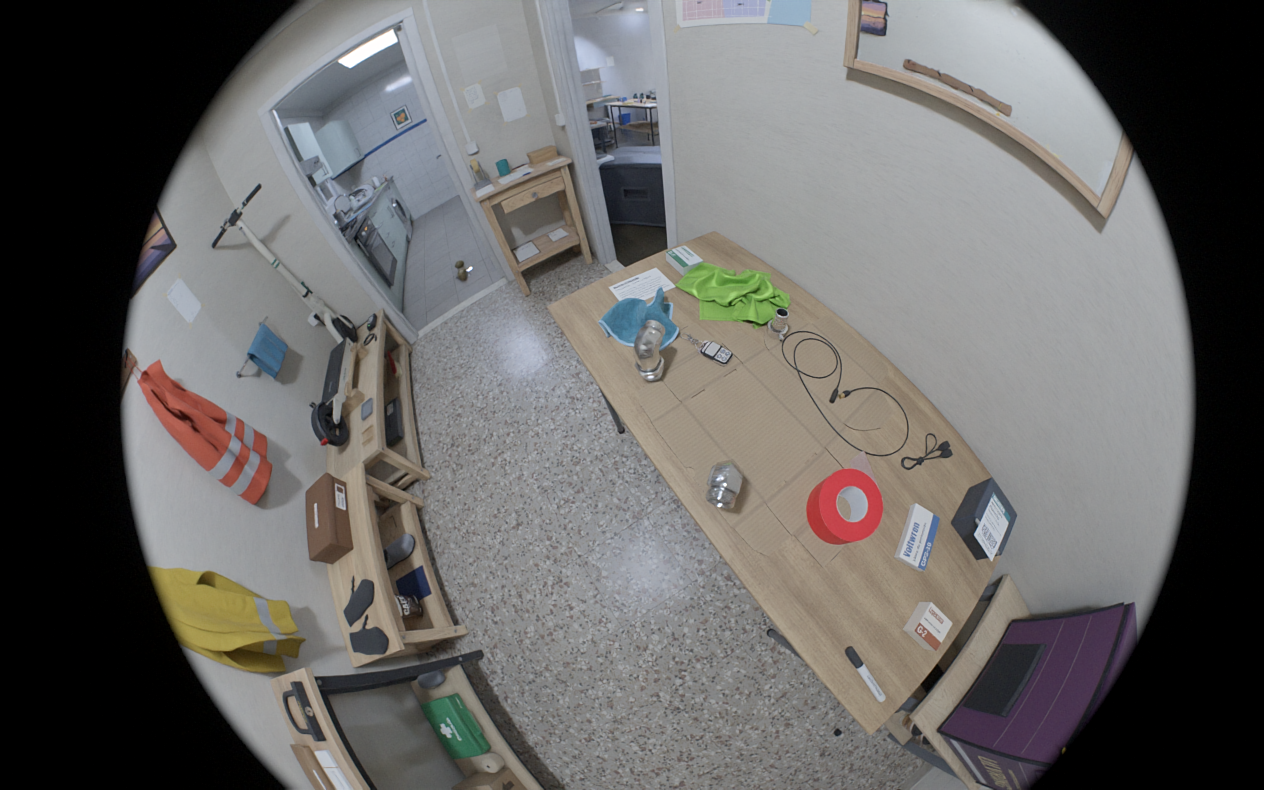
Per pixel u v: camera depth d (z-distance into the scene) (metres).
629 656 0.927
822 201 0.545
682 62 0.529
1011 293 0.282
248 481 0.410
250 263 0.570
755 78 0.438
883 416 0.543
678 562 1.112
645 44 3.476
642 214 2.254
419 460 1.342
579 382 1.579
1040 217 0.167
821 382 0.596
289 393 0.839
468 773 0.459
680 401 0.601
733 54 0.419
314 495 0.713
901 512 0.445
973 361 0.413
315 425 0.810
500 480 1.331
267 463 0.520
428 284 2.326
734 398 0.593
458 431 1.485
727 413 0.578
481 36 0.724
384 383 1.556
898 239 0.445
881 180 0.399
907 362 0.575
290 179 0.579
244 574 0.259
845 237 0.553
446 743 0.490
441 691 0.666
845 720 0.662
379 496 1.208
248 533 0.356
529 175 1.372
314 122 1.147
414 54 0.589
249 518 0.387
